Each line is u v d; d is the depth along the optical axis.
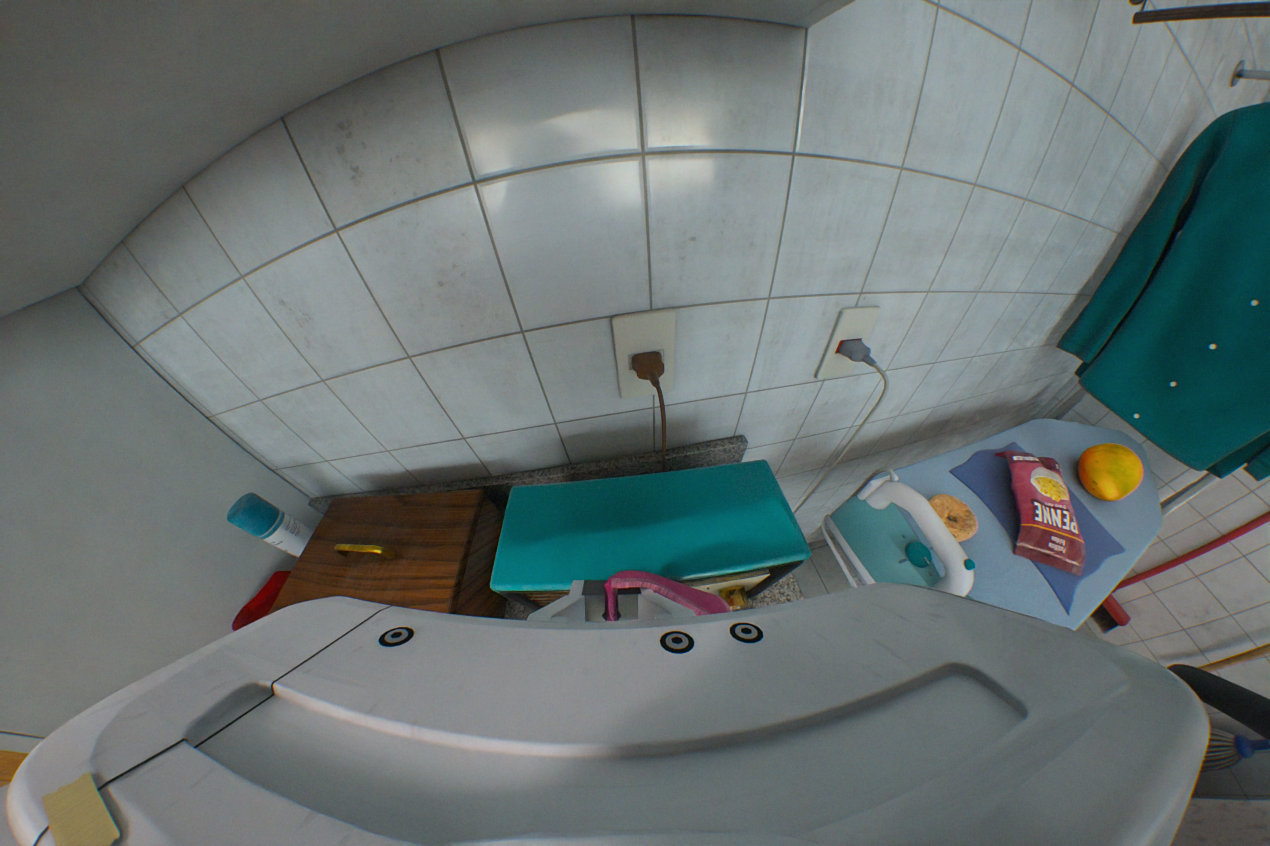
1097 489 0.255
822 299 0.302
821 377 0.386
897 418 0.514
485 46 0.127
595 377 0.351
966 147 0.170
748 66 0.147
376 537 0.313
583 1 0.105
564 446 0.436
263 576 0.333
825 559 1.063
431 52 0.123
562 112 0.166
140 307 0.165
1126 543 0.197
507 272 0.249
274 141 0.130
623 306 0.290
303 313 0.233
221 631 0.241
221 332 0.218
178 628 0.189
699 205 0.225
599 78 0.152
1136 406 0.224
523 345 0.307
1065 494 0.257
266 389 0.283
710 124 0.179
